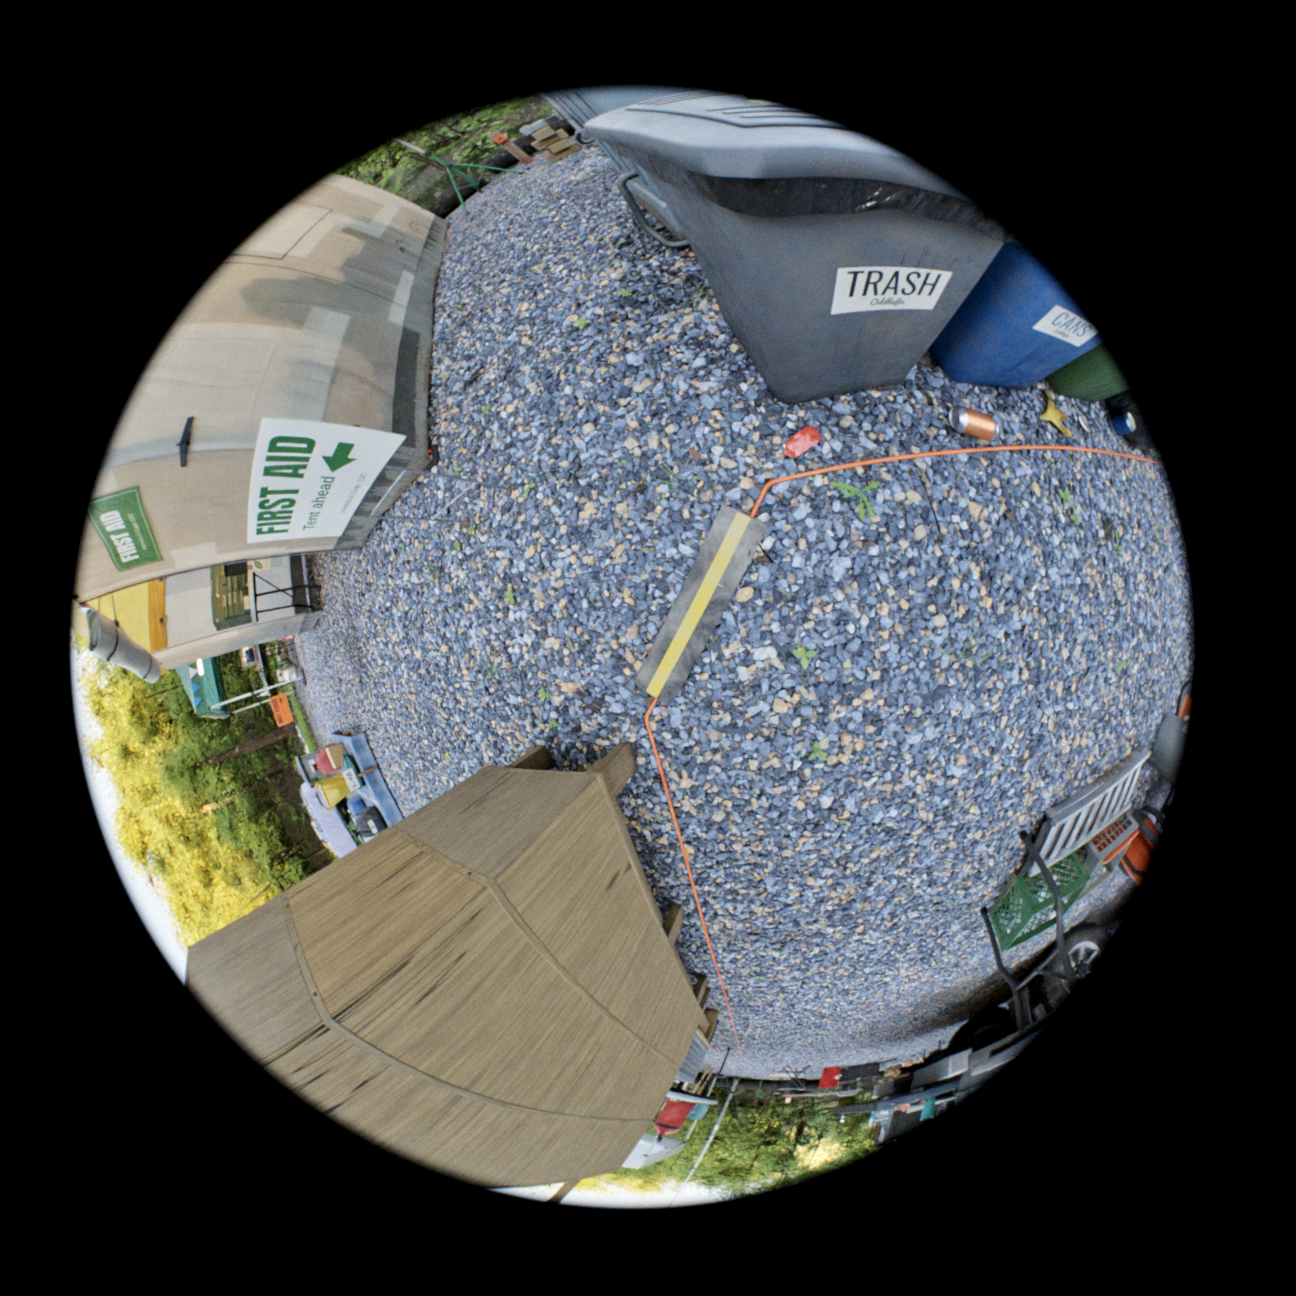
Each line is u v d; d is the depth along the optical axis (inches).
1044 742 13.24
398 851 17.07
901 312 6.52
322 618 80.42
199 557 16.25
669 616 28.98
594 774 25.96
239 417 9.07
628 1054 15.17
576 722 36.45
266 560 53.97
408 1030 4.70
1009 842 15.12
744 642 26.99
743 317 13.64
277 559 74.31
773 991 34.92
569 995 14.37
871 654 22.23
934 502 17.07
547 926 15.90
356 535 46.64
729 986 39.13
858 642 22.60
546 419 29.82
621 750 32.10
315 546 40.83
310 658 105.34
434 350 35.28
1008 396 8.56
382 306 21.55
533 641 36.42
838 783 25.67
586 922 19.11
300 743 269.26
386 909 10.79
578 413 28.10
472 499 36.31
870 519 20.20
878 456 18.39
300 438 10.02
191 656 32.54
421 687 50.66
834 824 26.38
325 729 118.96
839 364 13.49
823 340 11.03
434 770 56.80
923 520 18.08
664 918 39.47
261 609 67.75
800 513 22.62
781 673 26.17
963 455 14.22
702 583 26.81
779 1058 45.36
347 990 4.25
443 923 10.49
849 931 26.78
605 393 26.37
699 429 24.08
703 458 24.87
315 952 5.50
